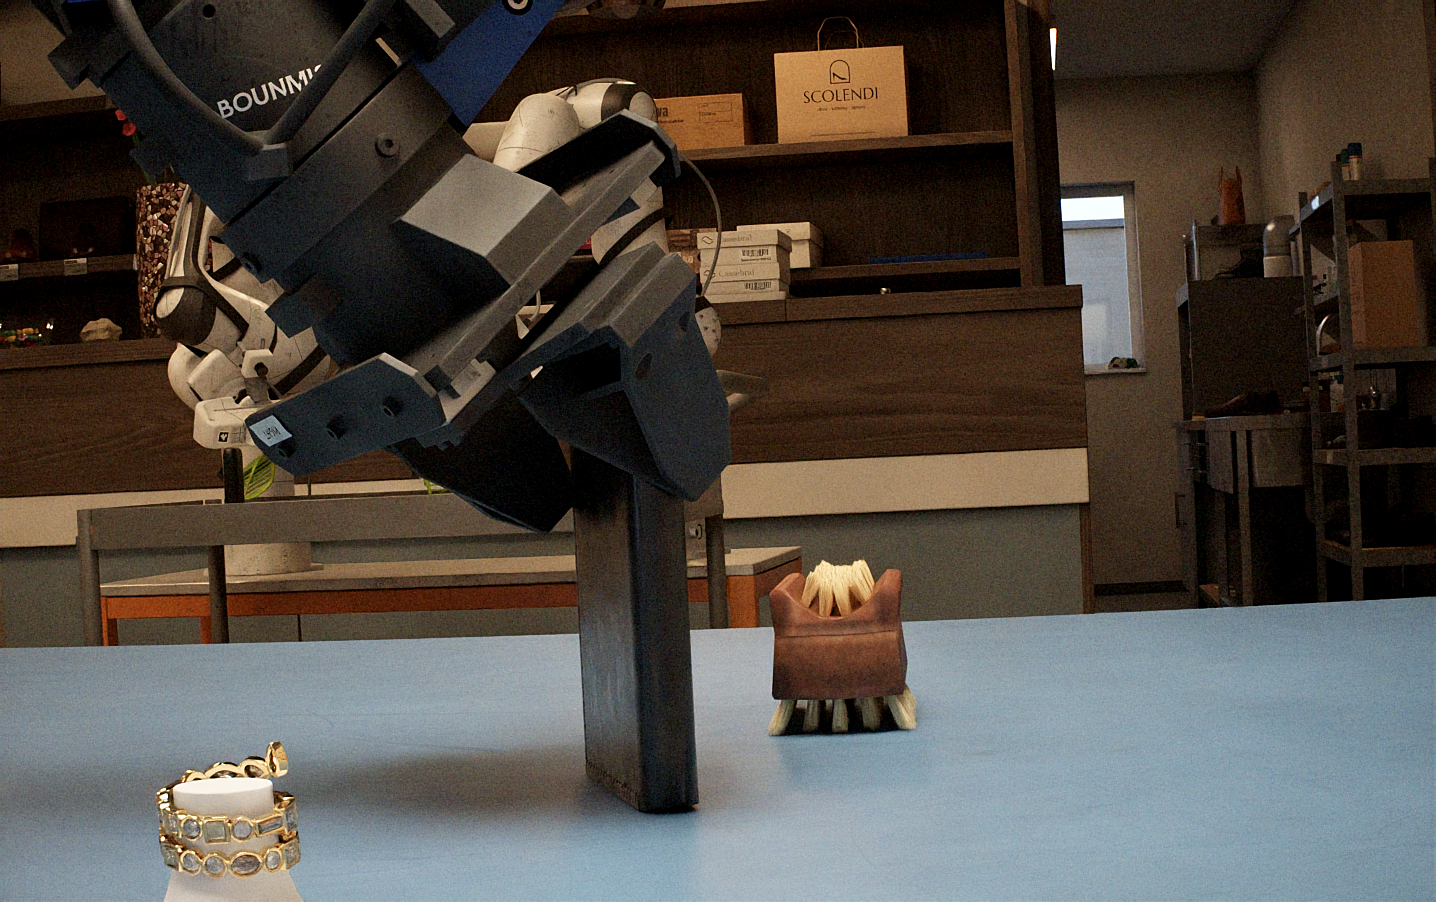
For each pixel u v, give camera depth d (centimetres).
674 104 579.4
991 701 73.3
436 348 50.7
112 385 428.7
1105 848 46.1
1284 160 1050.7
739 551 350.0
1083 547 407.0
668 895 43.7
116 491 428.9
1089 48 1078.0
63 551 433.7
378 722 75.3
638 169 52.0
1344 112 840.8
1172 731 63.4
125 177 625.9
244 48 50.8
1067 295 402.8
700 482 53.3
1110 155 1170.8
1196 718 65.9
